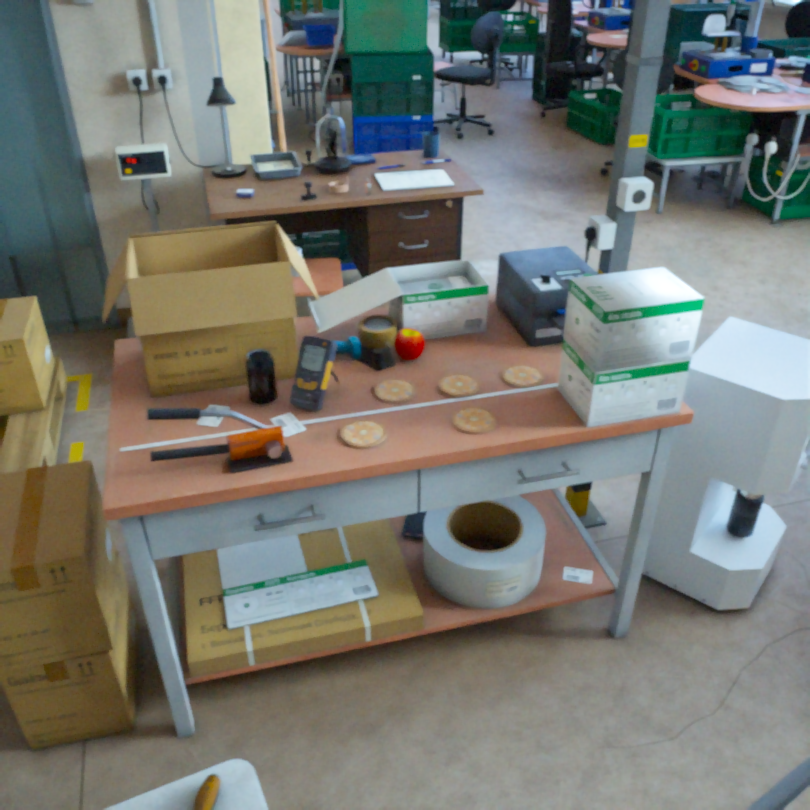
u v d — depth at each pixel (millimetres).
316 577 2190
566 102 7149
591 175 5780
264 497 1679
